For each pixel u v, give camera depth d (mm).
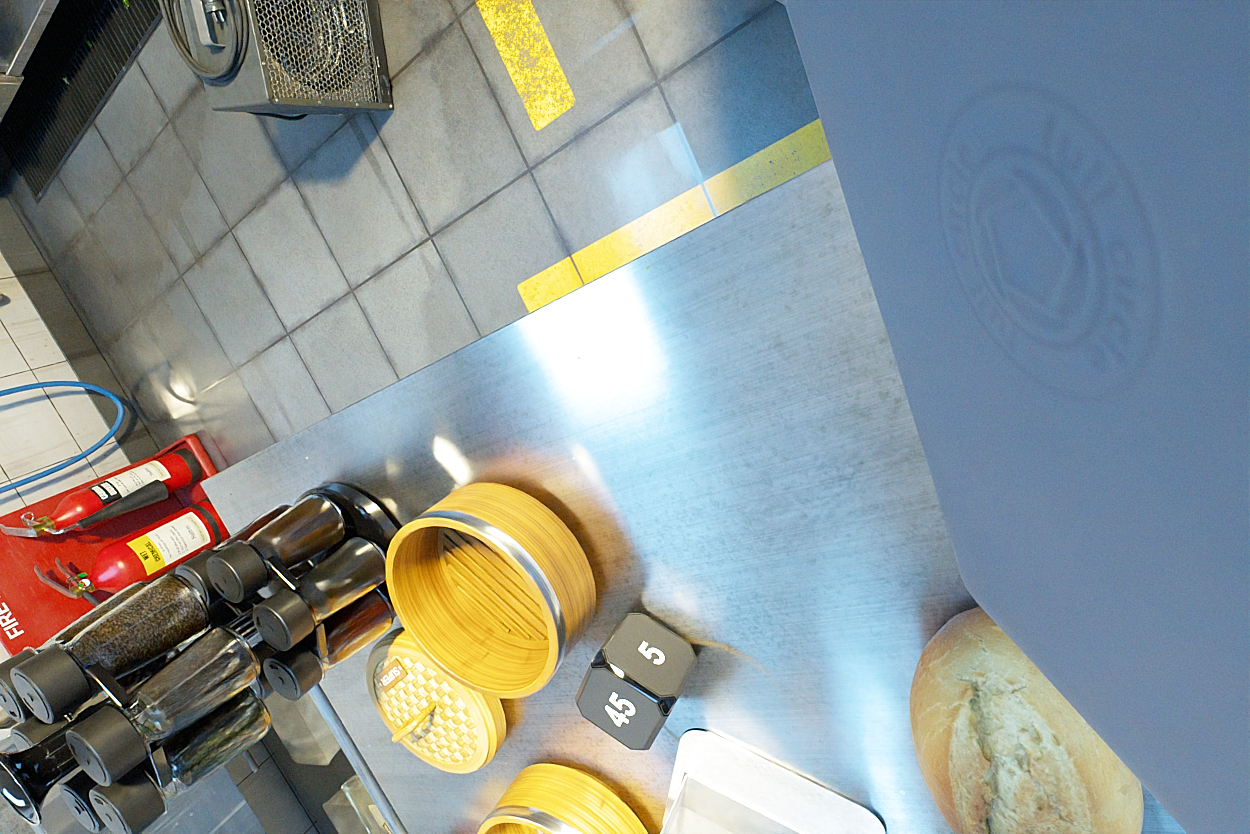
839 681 427
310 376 1809
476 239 1402
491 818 558
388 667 605
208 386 2048
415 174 1413
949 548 364
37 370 2122
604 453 447
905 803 438
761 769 481
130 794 404
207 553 528
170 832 1504
